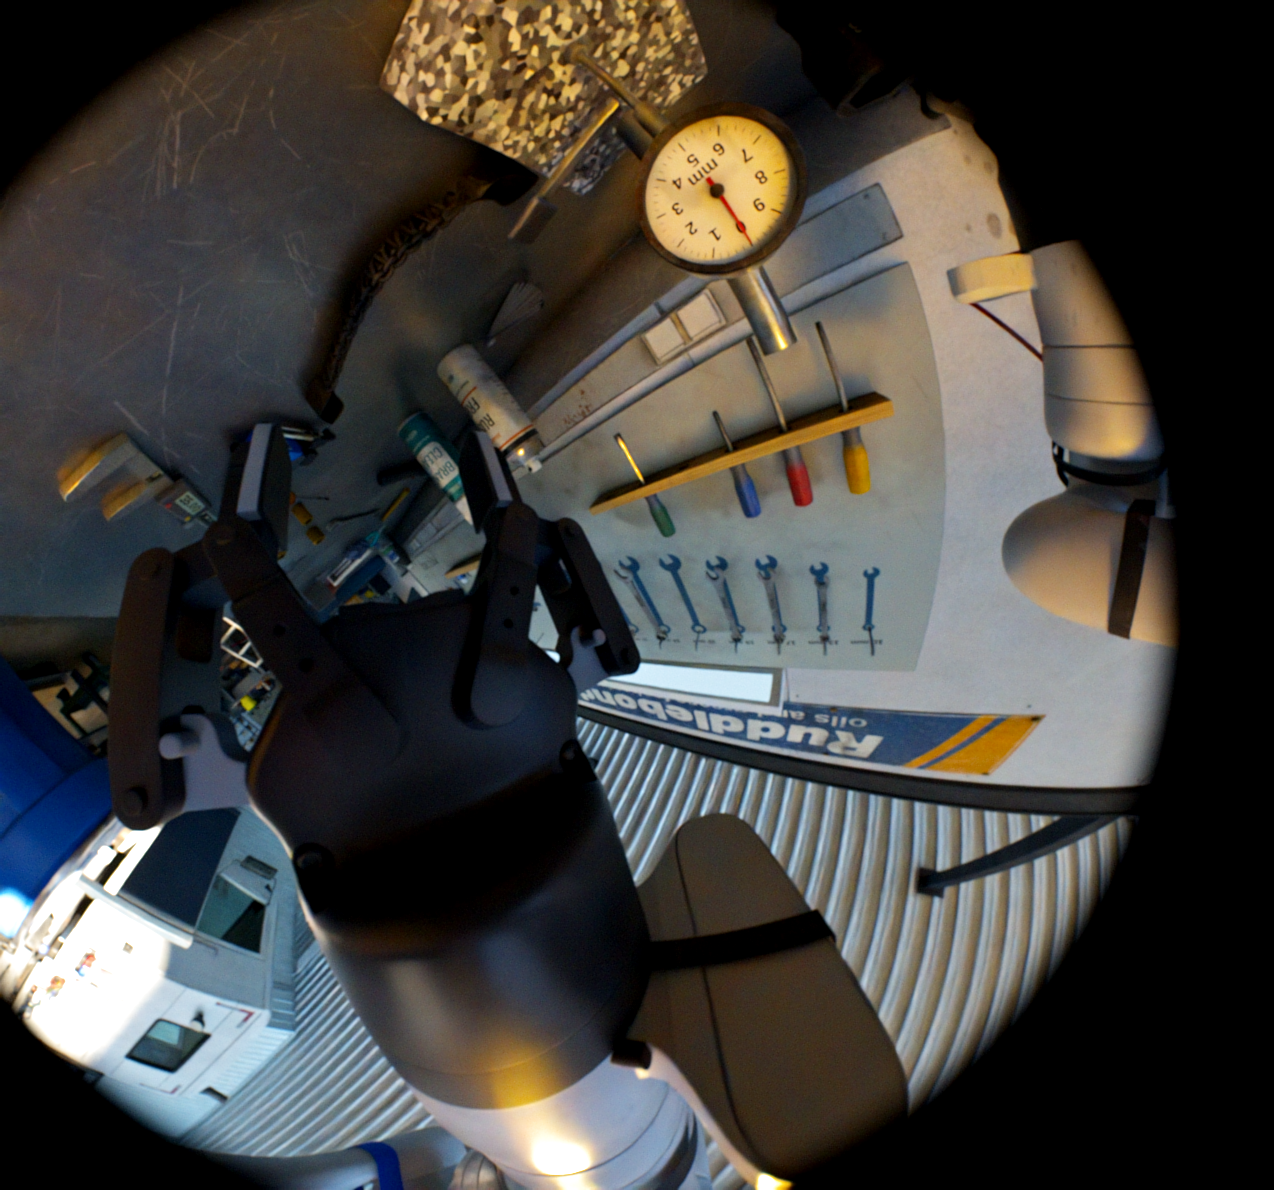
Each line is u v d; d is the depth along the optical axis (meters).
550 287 0.268
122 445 0.081
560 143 0.064
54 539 0.070
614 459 0.511
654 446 0.445
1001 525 0.141
